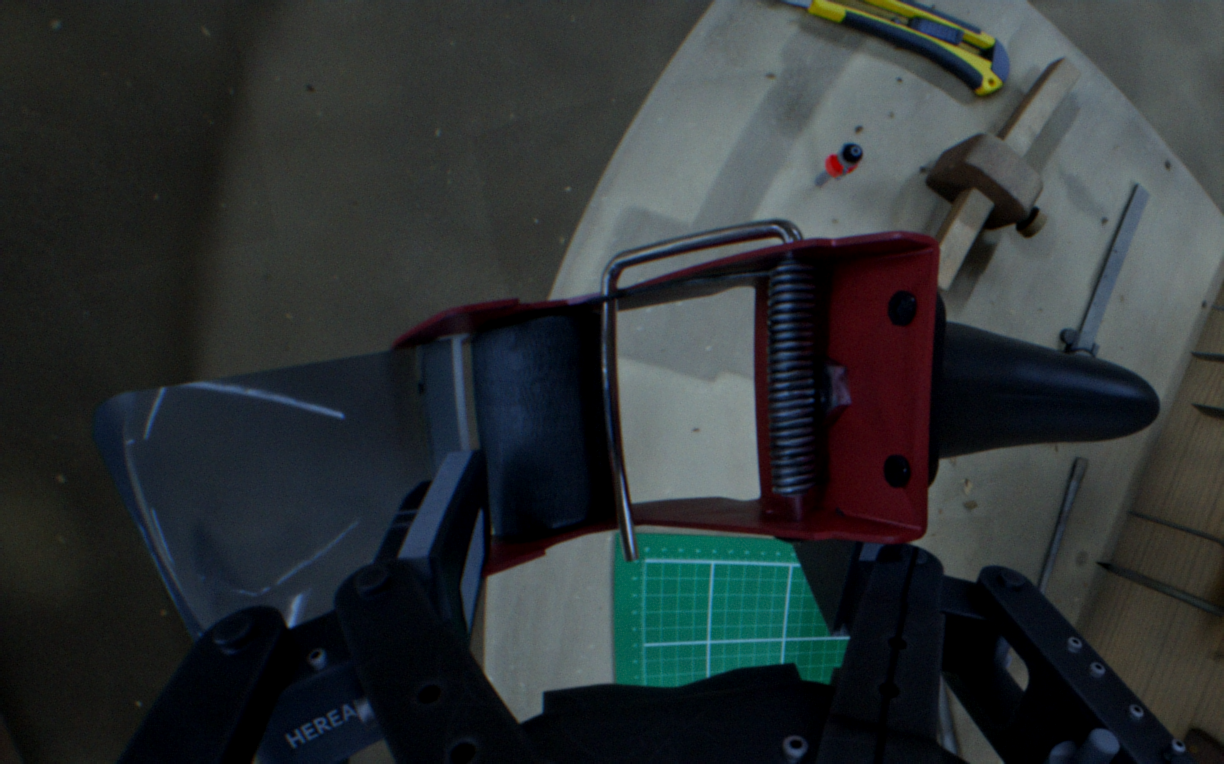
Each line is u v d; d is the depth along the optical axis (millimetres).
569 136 325
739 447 253
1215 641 384
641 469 217
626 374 188
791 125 171
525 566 187
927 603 84
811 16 131
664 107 119
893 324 70
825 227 221
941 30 173
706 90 128
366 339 242
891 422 79
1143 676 504
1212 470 465
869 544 90
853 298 72
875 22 148
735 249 195
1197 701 470
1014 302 331
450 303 333
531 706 212
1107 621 531
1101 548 514
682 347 203
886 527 86
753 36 121
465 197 258
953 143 236
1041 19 206
